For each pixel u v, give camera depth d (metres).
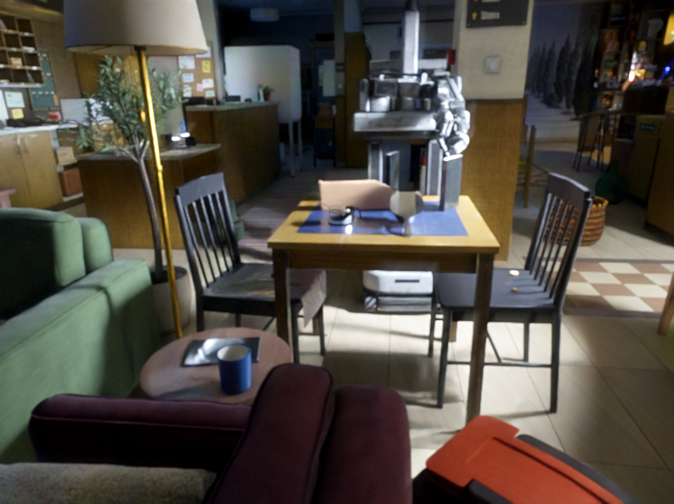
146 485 0.831
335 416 0.762
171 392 1.178
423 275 2.618
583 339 2.439
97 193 3.861
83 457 0.996
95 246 1.780
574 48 10.429
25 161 4.735
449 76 2.478
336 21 7.328
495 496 0.880
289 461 0.596
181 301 2.521
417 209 1.806
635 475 1.593
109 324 1.634
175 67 6.807
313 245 1.594
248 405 1.013
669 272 3.292
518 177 6.864
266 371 1.257
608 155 8.821
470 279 2.015
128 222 3.909
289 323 1.732
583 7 10.176
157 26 1.251
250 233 4.345
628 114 6.556
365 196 1.992
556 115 10.885
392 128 2.508
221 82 6.829
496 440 1.029
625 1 9.823
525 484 0.913
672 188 3.830
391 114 2.489
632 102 7.521
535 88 10.763
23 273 1.667
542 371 2.169
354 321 2.662
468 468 0.947
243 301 1.864
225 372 1.143
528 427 1.817
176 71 6.823
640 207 5.045
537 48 10.512
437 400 1.918
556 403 1.880
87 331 1.512
